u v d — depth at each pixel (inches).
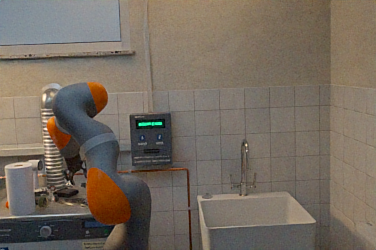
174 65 110.34
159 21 108.94
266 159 113.84
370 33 89.53
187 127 112.03
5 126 110.12
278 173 114.39
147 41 108.03
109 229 88.75
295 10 109.98
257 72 111.39
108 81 110.14
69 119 68.42
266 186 114.67
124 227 68.08
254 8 109.51
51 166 106.01
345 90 102.61
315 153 114.17
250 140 113.09
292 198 108.44
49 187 106.90
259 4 109.45
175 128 111.93
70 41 111.16
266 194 112.10
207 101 111.46
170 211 114.42
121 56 109.55
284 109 112.50
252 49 110.67
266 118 112.58
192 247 115.78
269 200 109.86
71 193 99.25
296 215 104.96
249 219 109.97
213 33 109.81
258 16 109.78
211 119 112.03
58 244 88.84
